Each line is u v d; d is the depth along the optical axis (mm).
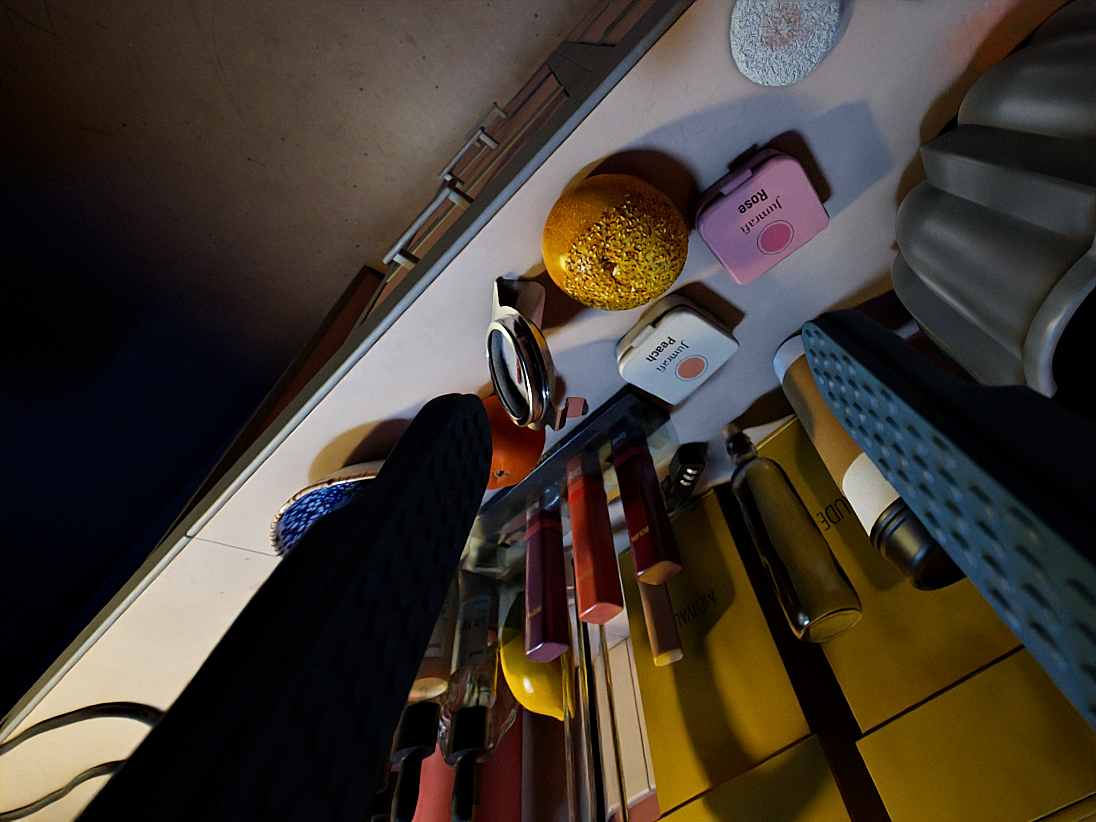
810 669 231
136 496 1255
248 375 1144
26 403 1064
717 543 275
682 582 274
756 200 181
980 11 180
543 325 211
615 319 218
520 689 263
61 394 1070
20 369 1023
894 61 183
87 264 945
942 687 171
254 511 231
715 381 253
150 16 776
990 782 149
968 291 156
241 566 249
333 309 892
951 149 166
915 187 196
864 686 187
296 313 1090
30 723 278
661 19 159
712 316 224
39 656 1488
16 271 925
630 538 191
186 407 1153
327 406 209
